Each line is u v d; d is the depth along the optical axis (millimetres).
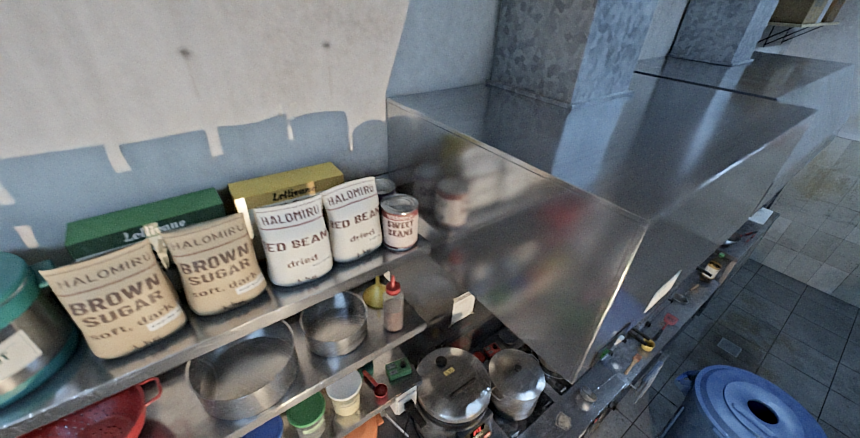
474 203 826
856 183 3323
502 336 2224
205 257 682
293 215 765
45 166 654
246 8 725
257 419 891
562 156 699
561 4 929
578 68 943
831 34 3180
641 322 2291
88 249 648
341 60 891
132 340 644
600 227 580
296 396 943
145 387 945
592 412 1848
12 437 564
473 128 815
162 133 738
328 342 994
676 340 3122
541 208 668
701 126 902
